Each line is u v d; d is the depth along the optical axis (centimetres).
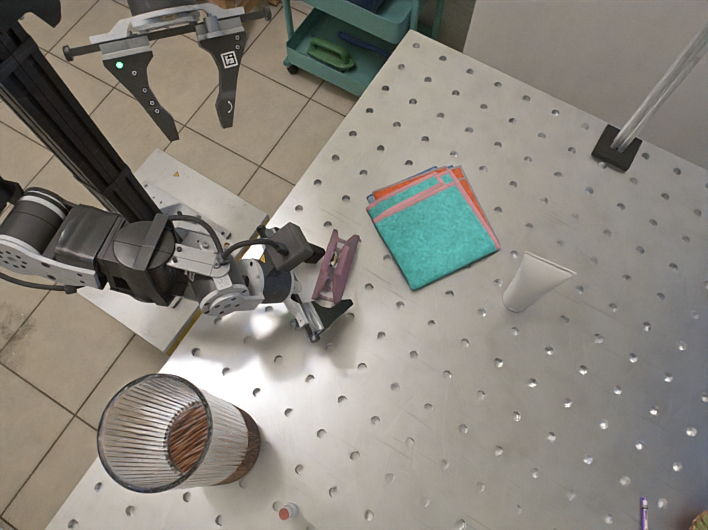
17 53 61.9
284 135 183.4
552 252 81.6
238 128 184.5
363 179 86.0
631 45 116.1
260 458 72.1
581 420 73.4
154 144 182.7
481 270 80.7
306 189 85.5
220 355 76.8
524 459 71.8
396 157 87.3
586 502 69.9
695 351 76.4
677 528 68.8
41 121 69.9
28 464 148.7
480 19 130.3
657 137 133.7
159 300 62.8
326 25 185.3
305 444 72.6
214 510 70.0
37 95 67.4
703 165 133.8
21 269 61.3
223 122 51.1
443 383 75.2
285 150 181.4
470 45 138.8
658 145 135.7
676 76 70.2
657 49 113.8
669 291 79.4
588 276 80.2
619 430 72.9
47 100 69.0
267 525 69.3
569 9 116.2
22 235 58.7
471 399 74.4
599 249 81.7
